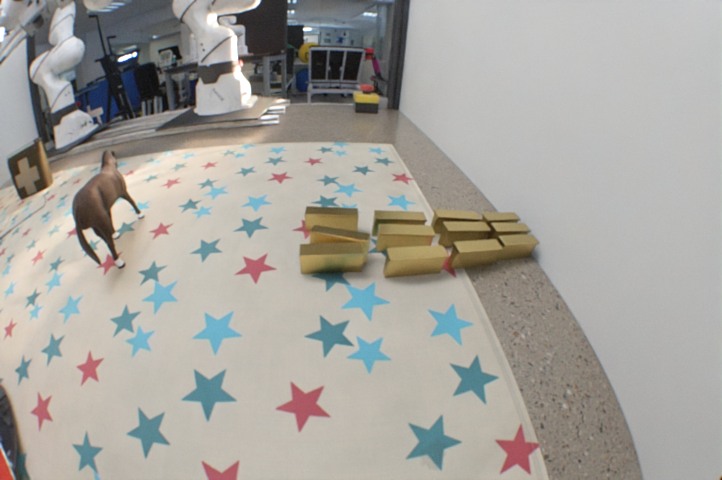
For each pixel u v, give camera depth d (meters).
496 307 0.217
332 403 0.150
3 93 0.291
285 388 0.156
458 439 0.129
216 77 0.576
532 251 0.268
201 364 0.160
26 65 0.373
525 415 0.135
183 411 0.129
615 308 0.152
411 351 0.183
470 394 0.154
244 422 0.133
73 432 0.082
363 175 0.405
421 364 0.175
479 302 0.221
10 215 0.269
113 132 0.635
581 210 0.200
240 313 0.200
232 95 0.628
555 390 0.147
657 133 0.102
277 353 0.176
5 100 0.319
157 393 0.134
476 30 0.336
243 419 0.134
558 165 0.228
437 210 0.288
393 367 0.173
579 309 0.197
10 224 0.245
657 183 0.110
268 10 2.236
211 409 0.135
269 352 0.176
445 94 0.489
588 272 0.190
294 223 0.299
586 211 0.194
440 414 0.144
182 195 0.338
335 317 0.205
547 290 0.233
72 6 0.351
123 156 0.479
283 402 0.148
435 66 0.518
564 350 0.175
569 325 0.196
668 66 0.069
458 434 0.132
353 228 0.285
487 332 0.196
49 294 0.167
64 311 0.159
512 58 0.271
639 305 0.126
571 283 0.212
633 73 0.108
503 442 0.123
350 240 0.241
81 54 0.467
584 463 0.092
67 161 0.498
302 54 4.559
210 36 0.507
